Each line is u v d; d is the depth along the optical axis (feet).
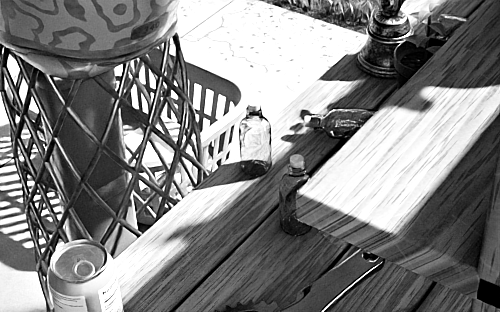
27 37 4.005
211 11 10.320
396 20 4.195
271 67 9.407
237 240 3.496
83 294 2.830
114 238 5.304
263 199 3.670
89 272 2.850
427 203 1.528
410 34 4.244
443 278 1.457
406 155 1.626
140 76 9.367
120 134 4.981
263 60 9.512
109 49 3.931
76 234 5.192
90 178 4.954
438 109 1.727
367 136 1.672
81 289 2.825
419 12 3.822
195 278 3.351
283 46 9.705
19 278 7.238
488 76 1.805
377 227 1.491
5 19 3.988
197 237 3.516
